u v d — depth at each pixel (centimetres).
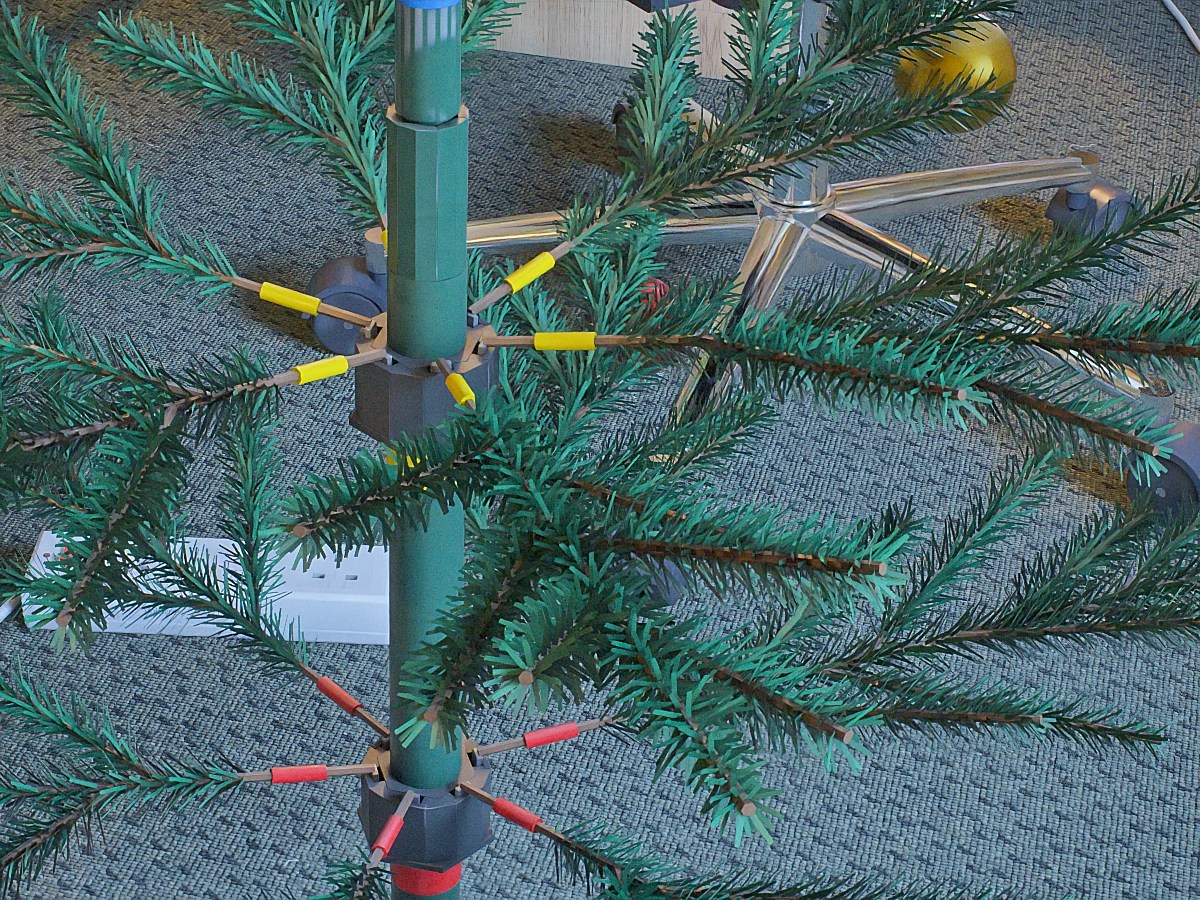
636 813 165.7
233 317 215.9
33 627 84.4
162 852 160.9
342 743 170.4
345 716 172.7
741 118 114.8
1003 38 125.7
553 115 250.3
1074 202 225.4
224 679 175.5
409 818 116.0
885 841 164.3
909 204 210.9
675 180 112.2
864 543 129.8
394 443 91.3
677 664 77.1
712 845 163.4
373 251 207.0
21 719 171.1
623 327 143.3
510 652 75.3
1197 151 249.2
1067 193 225.6
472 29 118.2
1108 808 167.8
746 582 83.8
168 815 163.8
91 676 175.2
